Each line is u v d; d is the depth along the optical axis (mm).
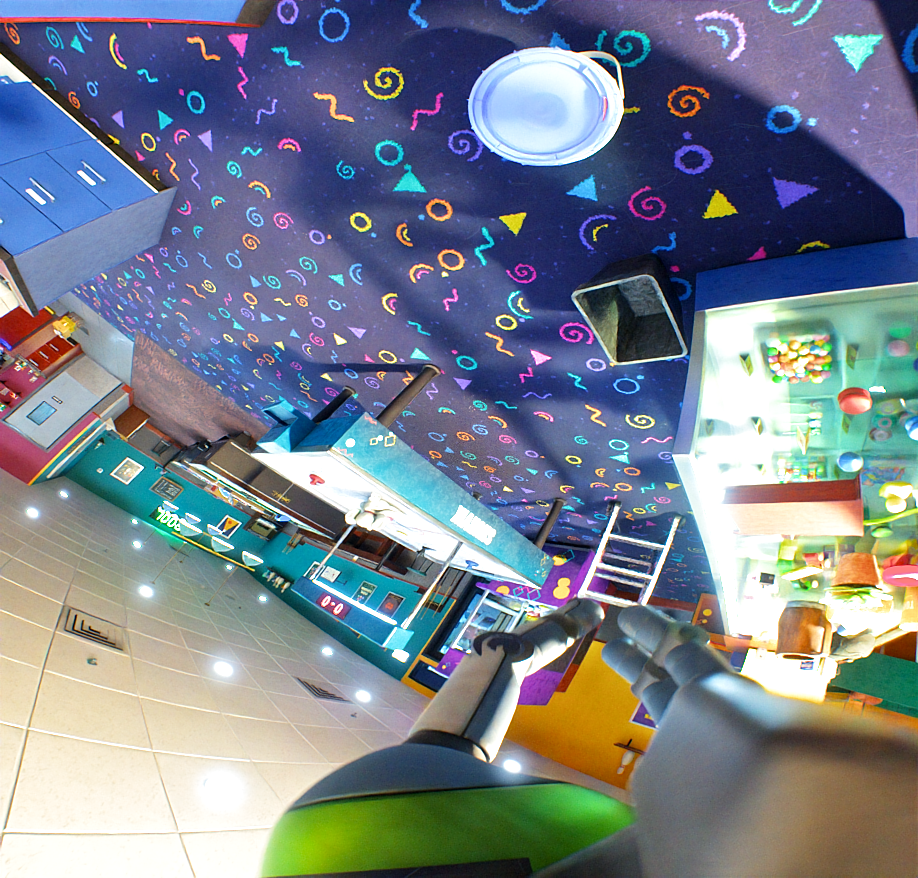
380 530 2730
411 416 2508
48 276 1135
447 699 83
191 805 910
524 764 2910
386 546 7294
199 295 2086
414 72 610
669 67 436
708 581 3166
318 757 1861
